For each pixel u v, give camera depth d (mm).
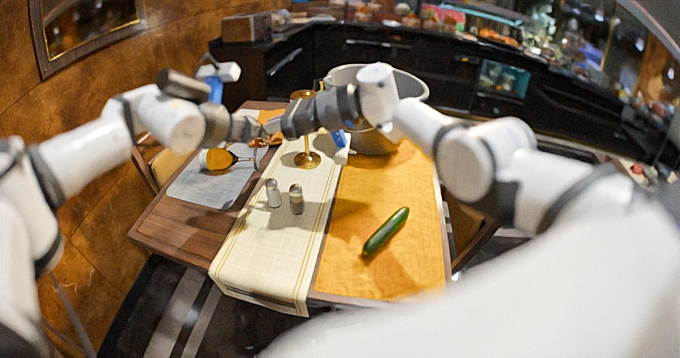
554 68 2279
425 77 2652
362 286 526
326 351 63
